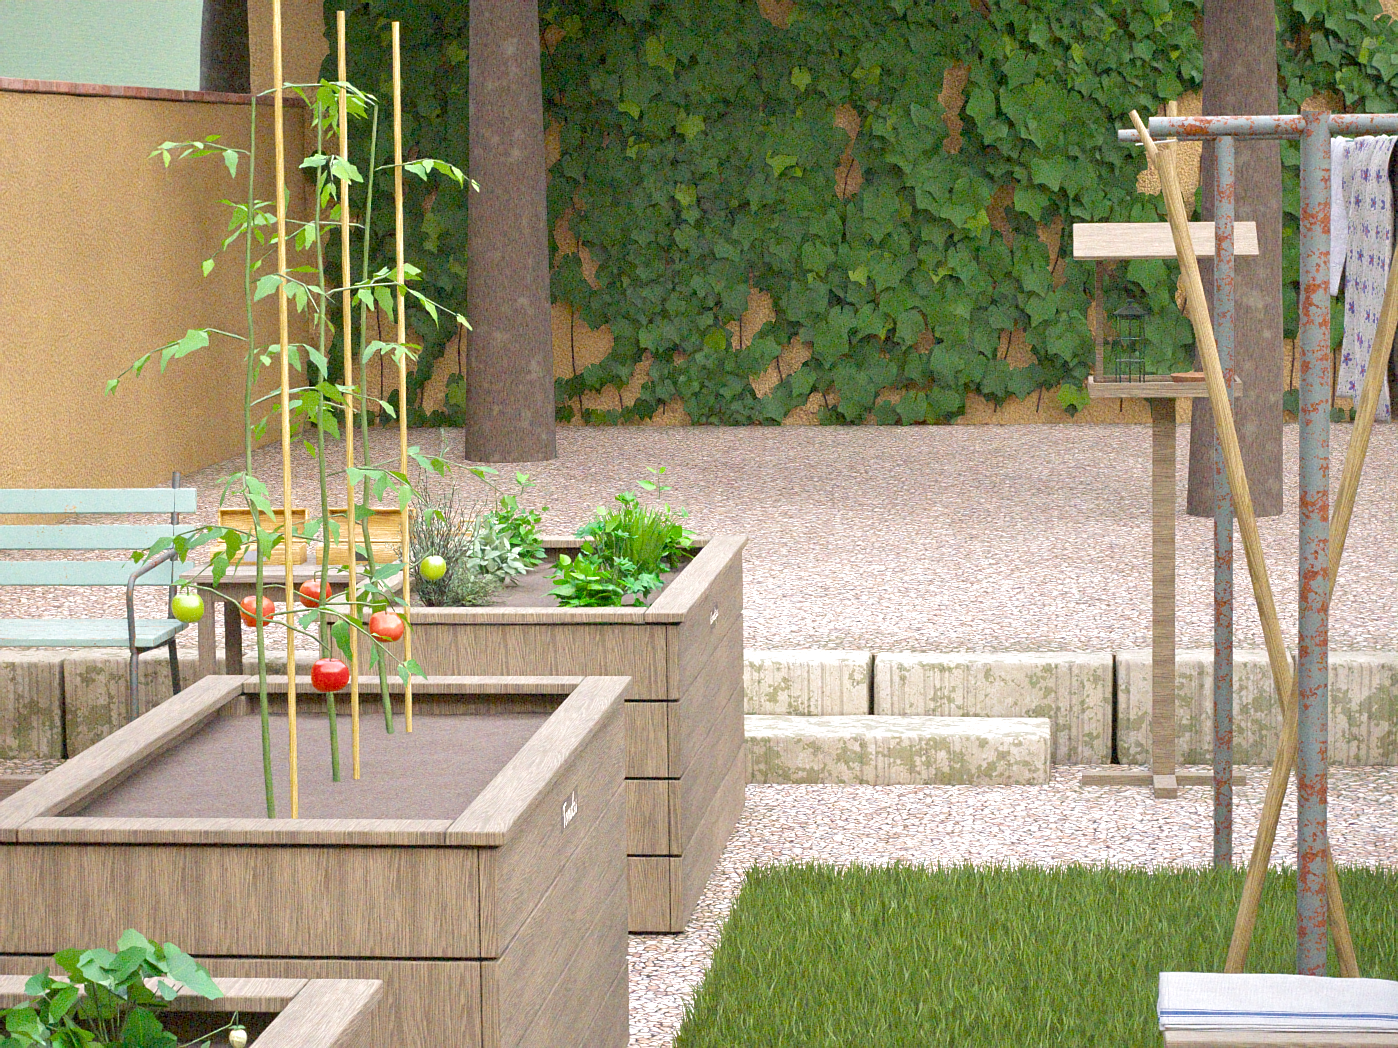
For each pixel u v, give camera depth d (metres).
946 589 11.396
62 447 14.048
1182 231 5.629
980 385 18.195
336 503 14.540
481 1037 5.158
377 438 17.917
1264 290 13.475
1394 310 5.451
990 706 9.712
